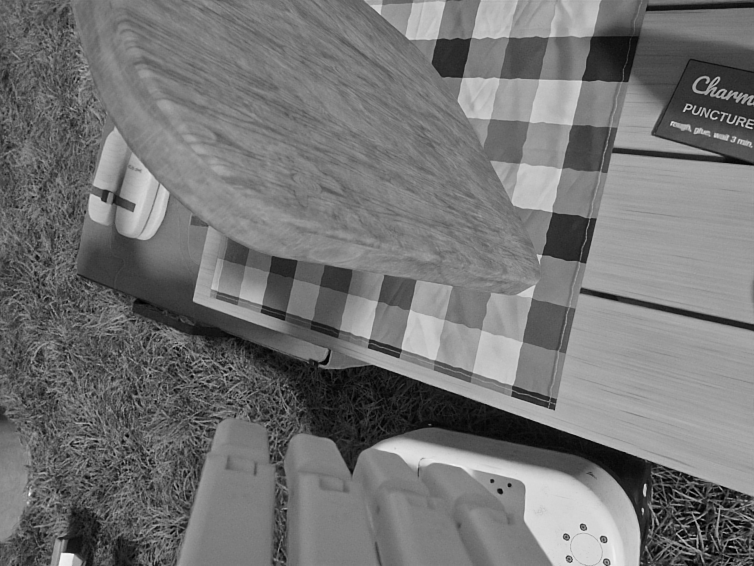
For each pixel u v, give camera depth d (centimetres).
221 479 11.6
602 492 95.7
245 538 10.1
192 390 195.1
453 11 58.6
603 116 49.8
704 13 46.4
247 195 19.9
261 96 23.9
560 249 50.8
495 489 116.6
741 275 43.5
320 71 30.8
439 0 59.6
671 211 46.4
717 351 43.9
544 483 95.9
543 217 51.8
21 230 261.9
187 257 157.3
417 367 57.2
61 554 193.7
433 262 31.0
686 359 44.9
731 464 42.7
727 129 44.5
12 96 280.9
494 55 55.8
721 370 43.6
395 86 41.2
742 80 44.2
